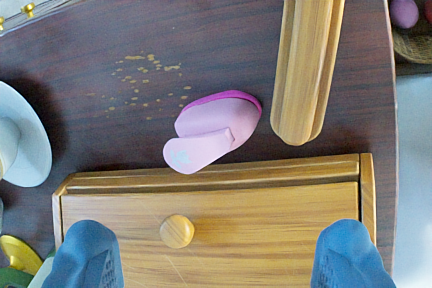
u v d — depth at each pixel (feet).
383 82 0.933
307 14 0.735
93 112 1.214
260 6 0.919
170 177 1.170
